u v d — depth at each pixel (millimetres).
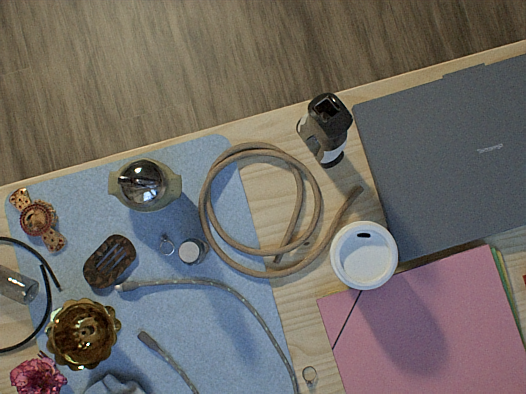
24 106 1573
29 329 797
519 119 795
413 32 1588
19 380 745
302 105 821
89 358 740
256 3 1595
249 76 1579
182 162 812
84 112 1572
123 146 1564
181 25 1590
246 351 792
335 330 771
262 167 815
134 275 800
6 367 794
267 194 812
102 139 1566
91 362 731
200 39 1587
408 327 771
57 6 1594
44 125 1569
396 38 1587
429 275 776
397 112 796
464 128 794
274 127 819
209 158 812
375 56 1583
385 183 788
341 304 773
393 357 768
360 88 823
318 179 813
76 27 1590
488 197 787
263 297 797
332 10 1593
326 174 814
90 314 766
